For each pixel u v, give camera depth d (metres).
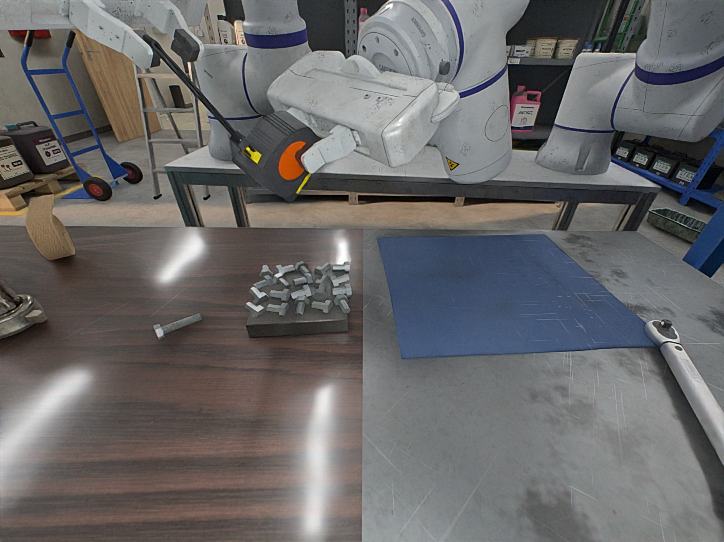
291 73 0.337
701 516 0.194
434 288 0.379
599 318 0.340
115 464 0.211
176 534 0.181
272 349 0.295
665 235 2.256
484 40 0.324
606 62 0.754
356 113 0.259
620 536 0.185
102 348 0.292
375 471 0.211
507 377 0.276
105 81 3.928
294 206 2.560
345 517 0.189
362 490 0.202
